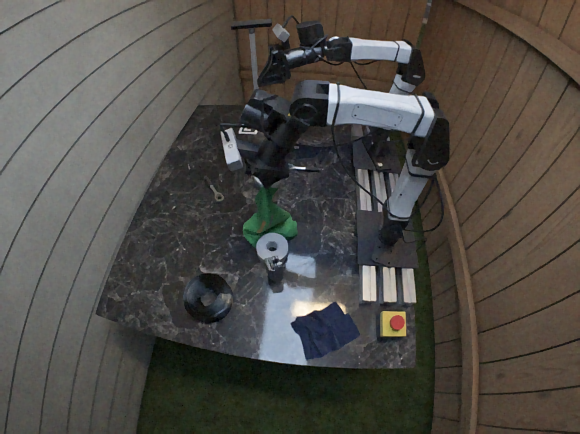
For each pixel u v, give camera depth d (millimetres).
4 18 212
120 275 708
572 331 364
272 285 709
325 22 1702
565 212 487
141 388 1046
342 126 1132
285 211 808
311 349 606
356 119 395
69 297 648
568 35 332
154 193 900
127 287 686
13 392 306
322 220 836
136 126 953
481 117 995
